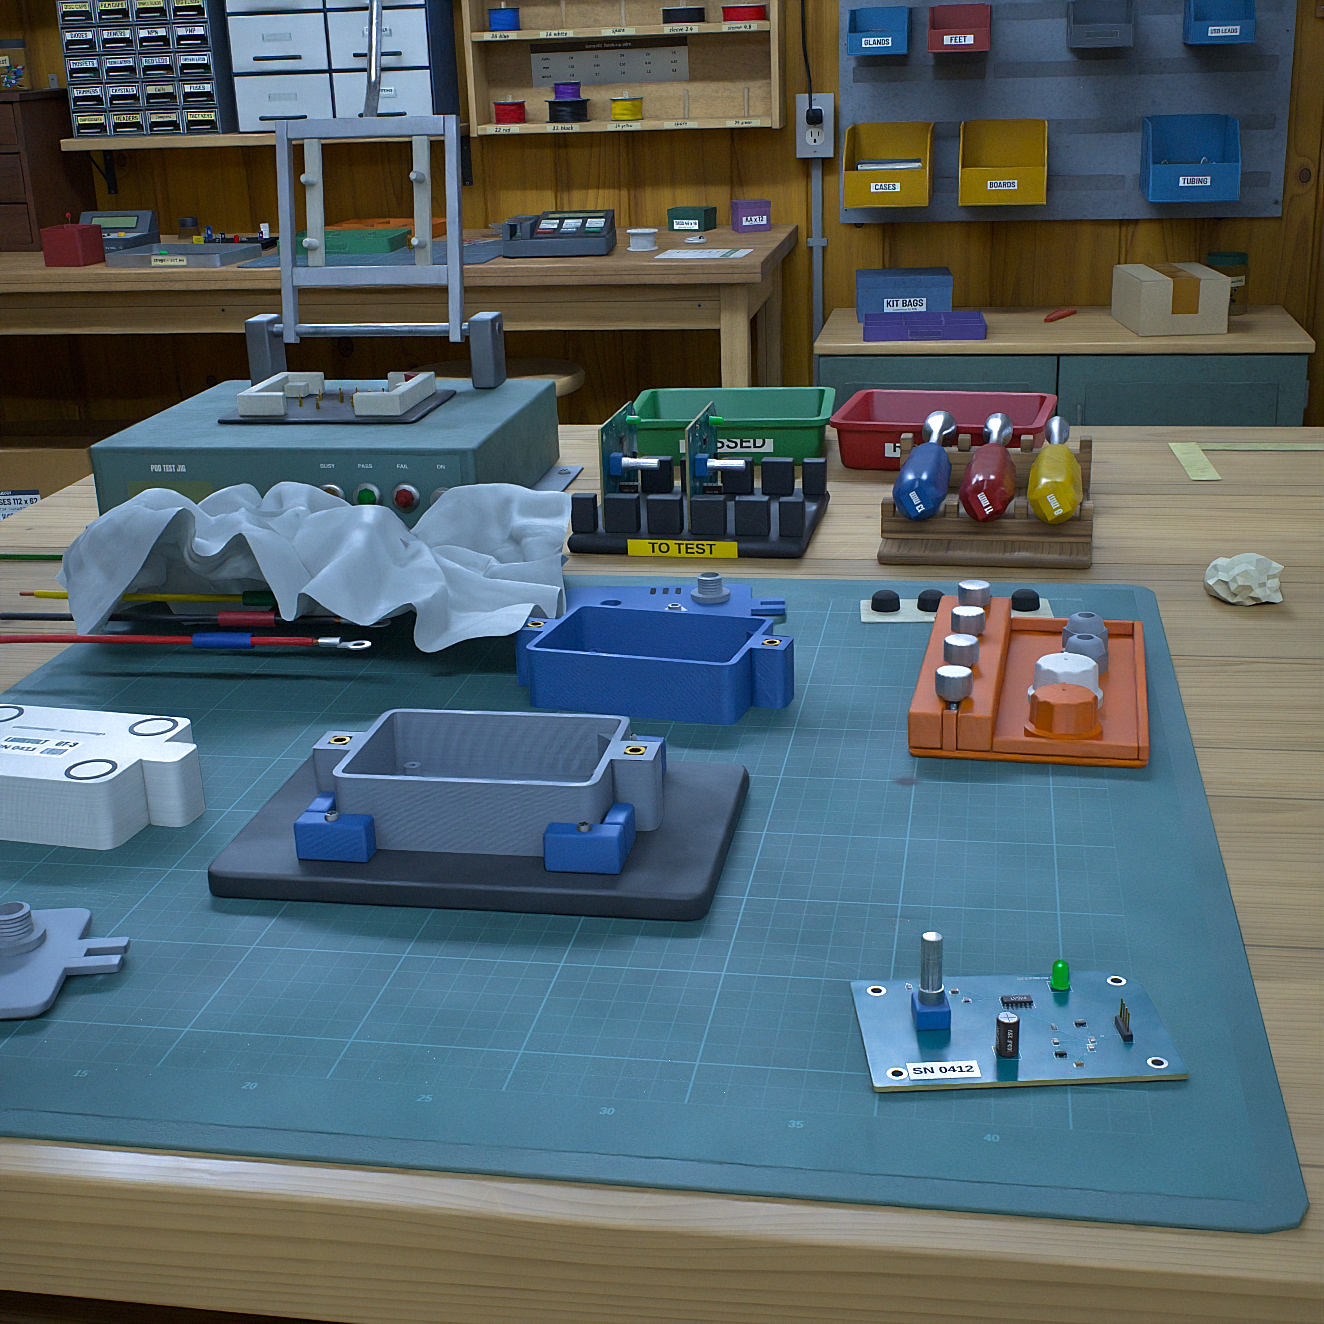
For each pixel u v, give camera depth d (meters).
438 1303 0.453
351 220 3.535
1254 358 2.987
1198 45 3.197
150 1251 0.464
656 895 0.574
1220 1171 0.442
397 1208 0.445
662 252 3.077
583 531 0.989
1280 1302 0.410
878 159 3.299
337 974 0.551
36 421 3.685
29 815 0.646
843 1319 0.433
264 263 3.117
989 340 3.073
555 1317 0.448
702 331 3.537
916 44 3.278
